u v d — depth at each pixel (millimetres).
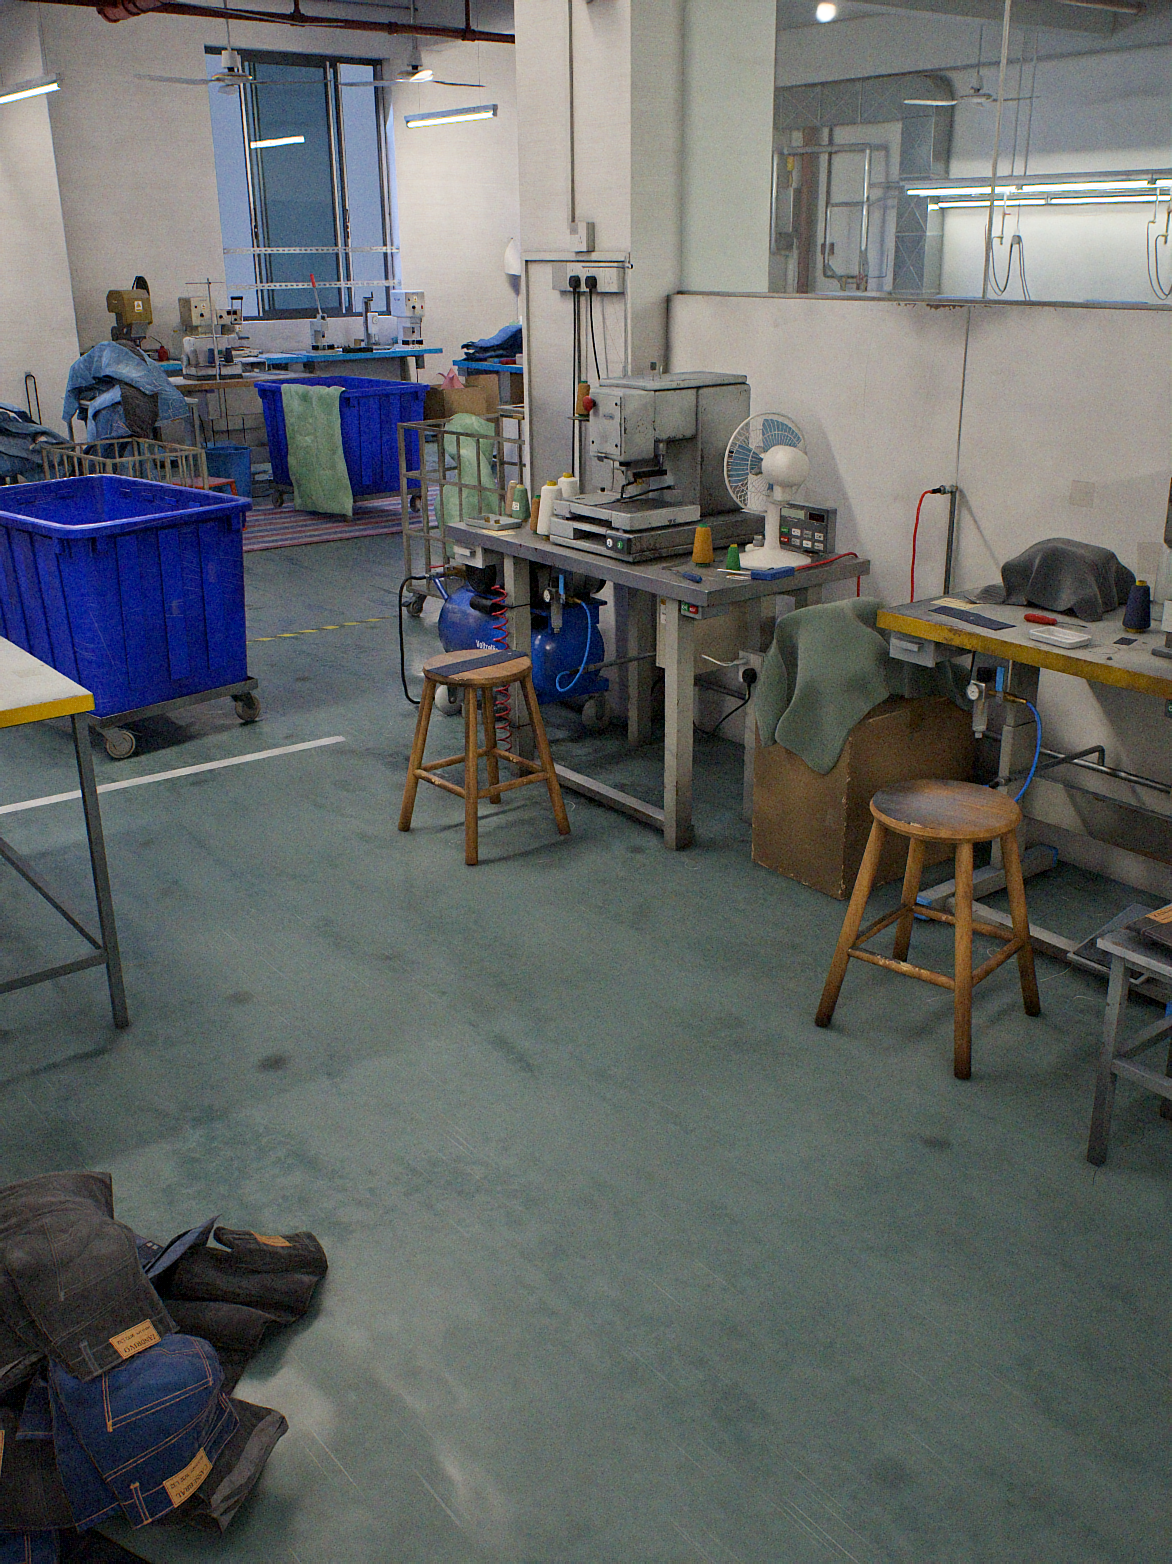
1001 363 3745
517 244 13026
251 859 3993
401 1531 1905
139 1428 1813
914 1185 2593
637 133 4442
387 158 12181
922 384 3957
